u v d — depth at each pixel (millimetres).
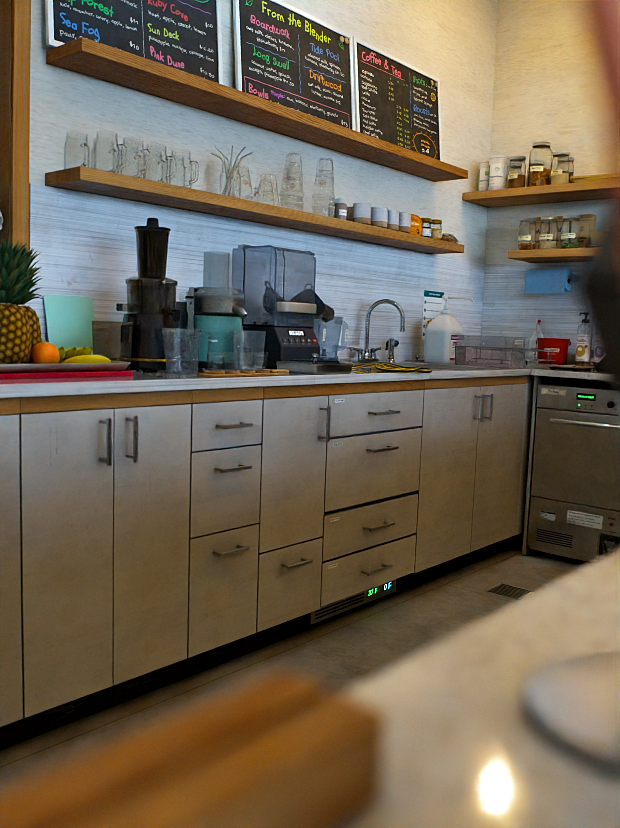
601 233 262
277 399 2474
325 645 2685
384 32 3684
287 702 245
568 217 3976
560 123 4253
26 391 1802
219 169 3006
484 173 4353
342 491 2775
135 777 201
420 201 4047
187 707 2207
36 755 1925
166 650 2229
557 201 4255
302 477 2603
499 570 3621
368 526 2916
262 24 3063
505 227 4505
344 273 3620
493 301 4571
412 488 3117
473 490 3498
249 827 198
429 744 280
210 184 2980
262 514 2475
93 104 2567
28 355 2017
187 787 197
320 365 2596
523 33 4354
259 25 3051
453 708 308
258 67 3049
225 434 2319
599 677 312
